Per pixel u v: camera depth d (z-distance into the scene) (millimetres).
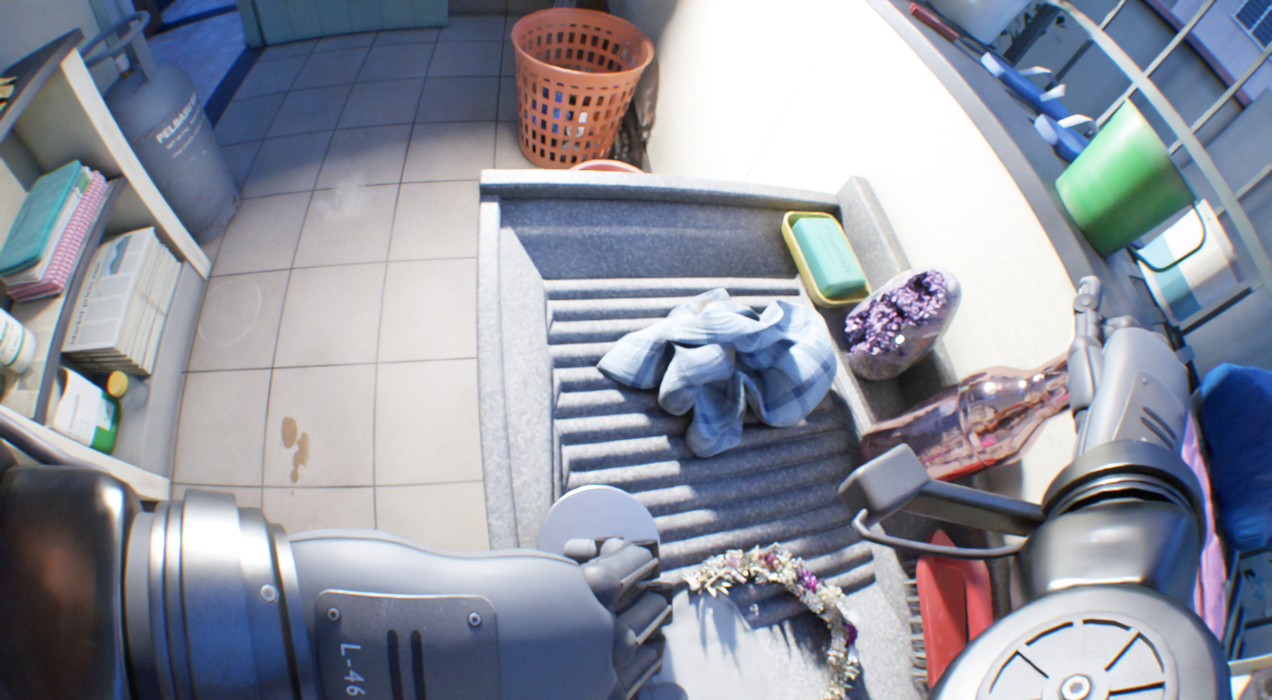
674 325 390
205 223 934
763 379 419
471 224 1246
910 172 463
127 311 618
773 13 671
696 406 375
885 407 453
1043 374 240
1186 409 97
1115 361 121
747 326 375
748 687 298
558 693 87
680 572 333
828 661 321
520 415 357
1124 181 231
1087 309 154
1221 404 237
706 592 330
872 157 519
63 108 331
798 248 489
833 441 418
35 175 365
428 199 1247
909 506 130
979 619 283
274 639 51
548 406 366
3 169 258
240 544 59
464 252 1201
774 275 492
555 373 380
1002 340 367
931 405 330
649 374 384
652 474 363
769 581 344
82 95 351
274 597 56
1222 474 218
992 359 379
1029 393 249
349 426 926
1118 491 83
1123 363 117
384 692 68
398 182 1248
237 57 1339
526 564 99
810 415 426
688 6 1001
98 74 493
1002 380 270
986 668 63
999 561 337
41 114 297
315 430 896
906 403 463
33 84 208
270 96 1281
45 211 350
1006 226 351
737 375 376
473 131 1411
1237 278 223
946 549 107
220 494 66
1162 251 312
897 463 132
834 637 319
